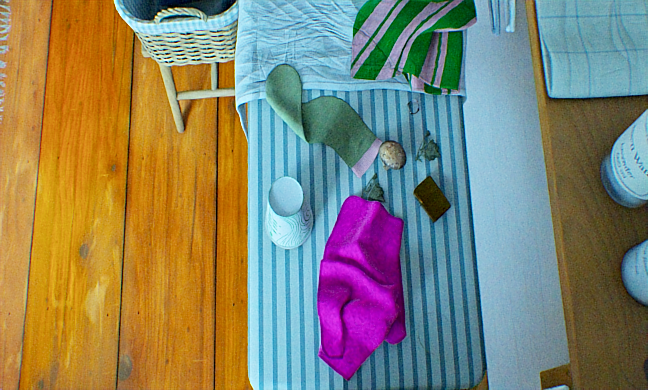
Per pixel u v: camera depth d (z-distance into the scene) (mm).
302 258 1035
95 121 2028
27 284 1897
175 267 1908
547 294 1220
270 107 1102
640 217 717
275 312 1013
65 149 2004
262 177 1070
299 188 954
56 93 2053
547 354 1229
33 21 2119
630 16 767
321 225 1049
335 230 1043
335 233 1042
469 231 1046
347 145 1081
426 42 1106
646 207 720
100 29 2111
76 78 2066
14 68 2076
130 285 1895
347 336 996
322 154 1080
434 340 1001
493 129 1550
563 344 1148
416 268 1030
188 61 1578
